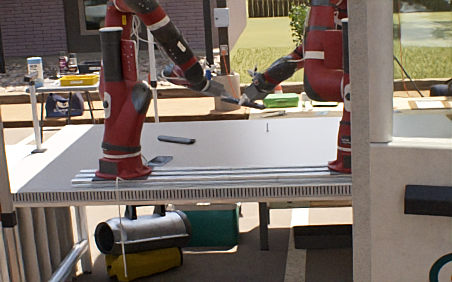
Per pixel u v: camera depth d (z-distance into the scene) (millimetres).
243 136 3888
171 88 9949
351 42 1487
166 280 4388
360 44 1487
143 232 4371
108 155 3085
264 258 4657
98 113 9159
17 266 2435
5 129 8954
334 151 3497
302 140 3742
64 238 4346
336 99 3105
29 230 4140
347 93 2984
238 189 3015
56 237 4269
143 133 4066
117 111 3050
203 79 3295
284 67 3373
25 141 8251
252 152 3548
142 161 3473
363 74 1500
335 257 4616
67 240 4422
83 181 3088
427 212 1607
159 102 9713
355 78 1503
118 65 3023
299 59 3447
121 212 5672
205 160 3440
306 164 3178
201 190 3022
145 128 4192
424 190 1613
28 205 3125
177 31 3161
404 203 1620
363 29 1480
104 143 3085
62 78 7194
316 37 3139
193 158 3486
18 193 3073
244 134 3933
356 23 1478
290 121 4204
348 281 4255
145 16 3091
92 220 5515
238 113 8823
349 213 5416
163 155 3567
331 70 3130
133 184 3078
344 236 4742
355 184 1552
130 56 2970
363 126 1524
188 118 8856
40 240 4214
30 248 4168
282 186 2997
